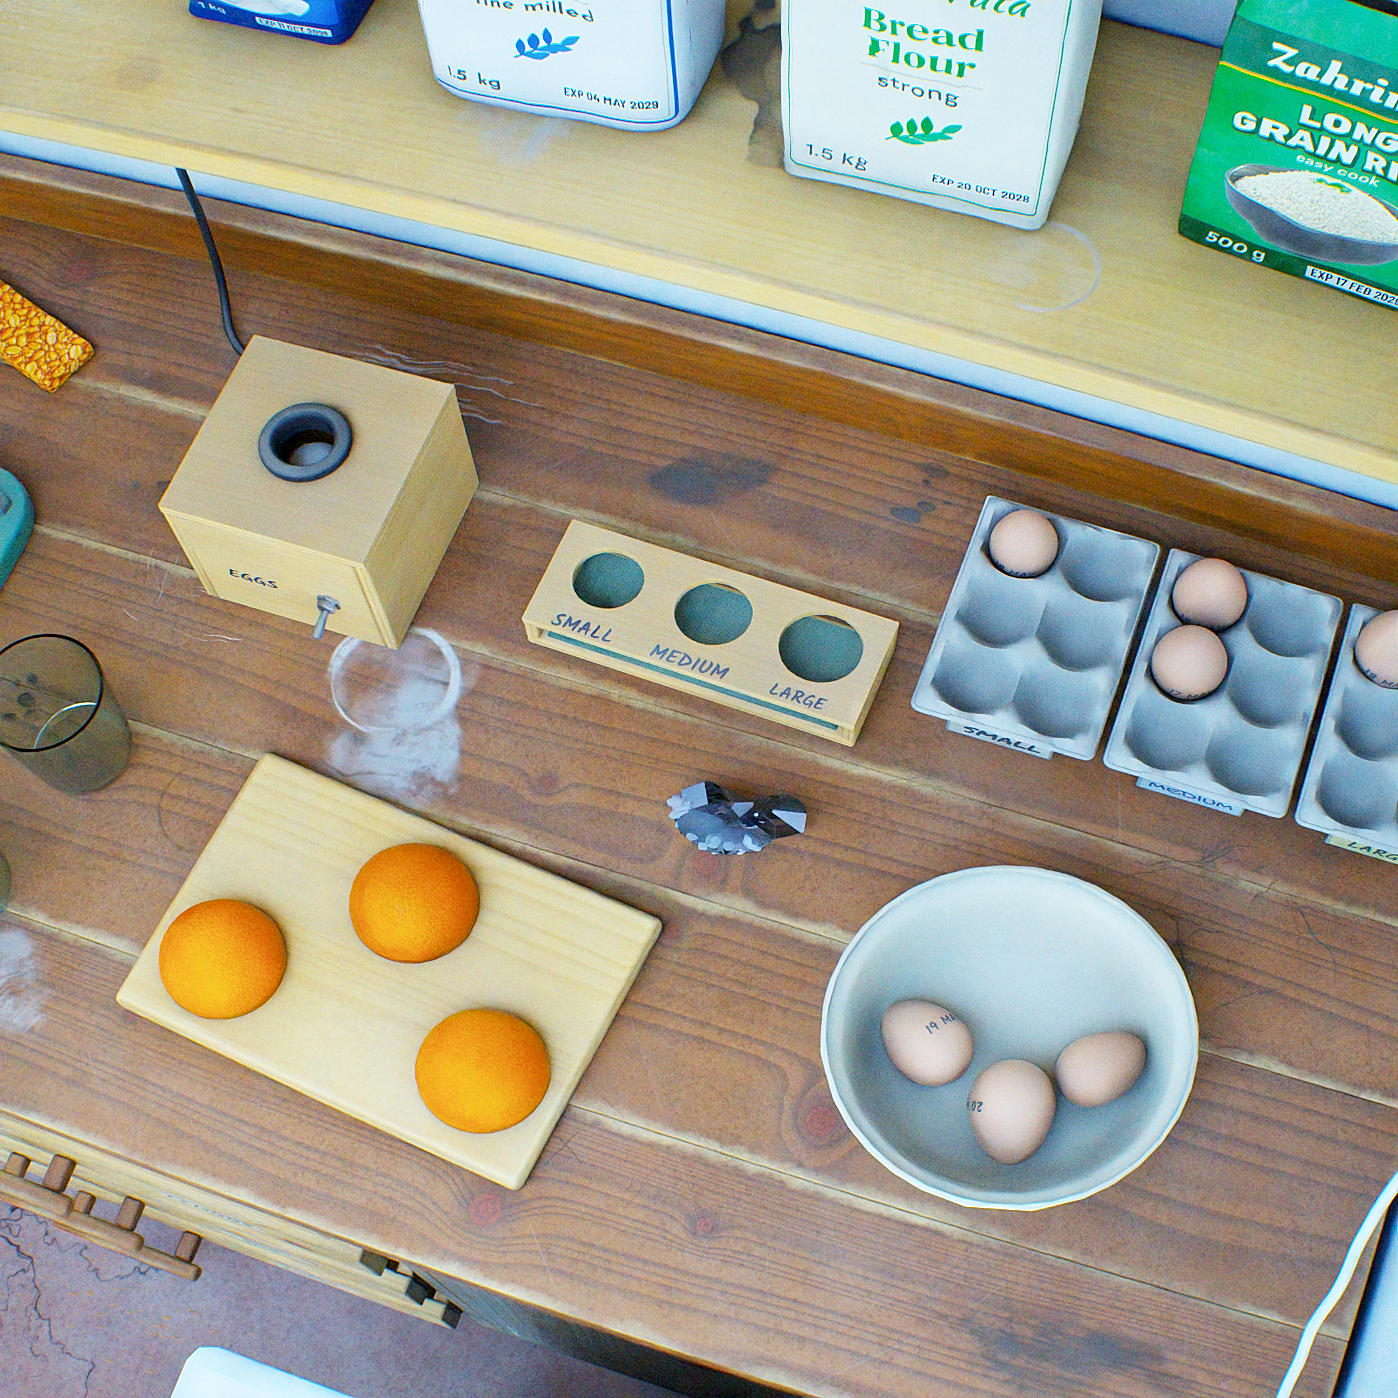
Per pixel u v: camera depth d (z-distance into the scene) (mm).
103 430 1347
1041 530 1249
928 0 765
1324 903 1213
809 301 885
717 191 900
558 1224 1148
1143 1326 1122
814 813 1238
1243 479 1252
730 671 1236
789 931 1211
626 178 903
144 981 1187
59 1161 1531
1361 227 831
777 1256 1140
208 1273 2004
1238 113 799
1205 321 871
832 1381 1114
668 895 1220
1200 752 1226
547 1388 1961
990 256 885
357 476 1192
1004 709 1233
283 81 930
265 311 1381
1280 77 770
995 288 878
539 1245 1144
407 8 946
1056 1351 1118
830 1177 1157
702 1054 1184
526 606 1292
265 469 1195
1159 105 917
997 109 814
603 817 1239
